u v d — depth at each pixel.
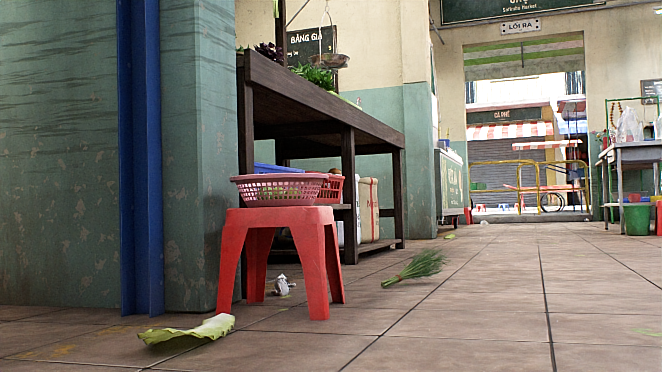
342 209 2.627
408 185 4.687
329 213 1.446
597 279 1.829
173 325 1.270
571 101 10.408
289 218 1.315
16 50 1.673
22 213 1.648
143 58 1.459
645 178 7.987
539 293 1.573
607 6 8.161
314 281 1.289
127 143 1.441
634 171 8.033
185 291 1.413
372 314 1.330
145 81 1.396
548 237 4.342
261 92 2.012
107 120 1.563
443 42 8.833
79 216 1.583
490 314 1.285
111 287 1.543
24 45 1.664
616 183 8.101
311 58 3.490
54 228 1.610
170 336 1.096
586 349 0.948
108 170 1.557
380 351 0.977
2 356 1.025
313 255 1.295
